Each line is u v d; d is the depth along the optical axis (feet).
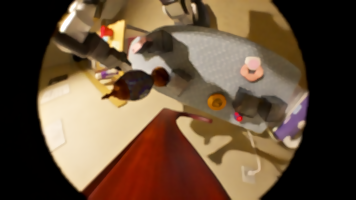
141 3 3.191
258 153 0.950
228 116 1.040
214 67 0.907
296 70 0.358
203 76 1.013
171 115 0.318
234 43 0.689
